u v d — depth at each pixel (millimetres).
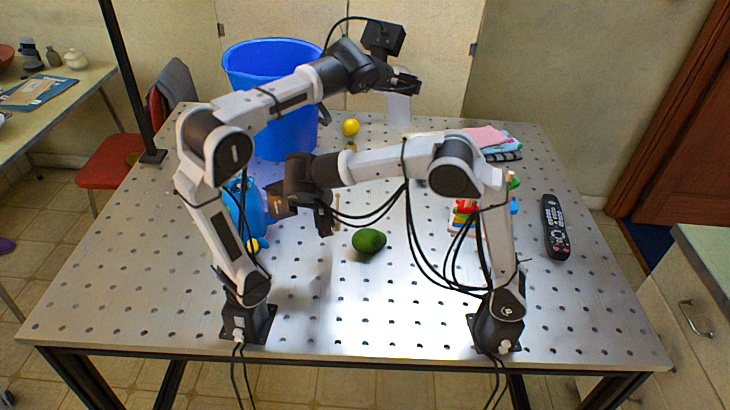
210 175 536
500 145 1327
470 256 991
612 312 894
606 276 969
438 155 605
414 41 1427
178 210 1046
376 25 739
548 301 906
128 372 1634
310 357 793
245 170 799
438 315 863
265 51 1227
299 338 805
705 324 1009
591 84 2064
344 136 1343
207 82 2155
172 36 2006
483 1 1333
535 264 984
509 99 2139
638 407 1226
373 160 639
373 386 1659
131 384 1600
